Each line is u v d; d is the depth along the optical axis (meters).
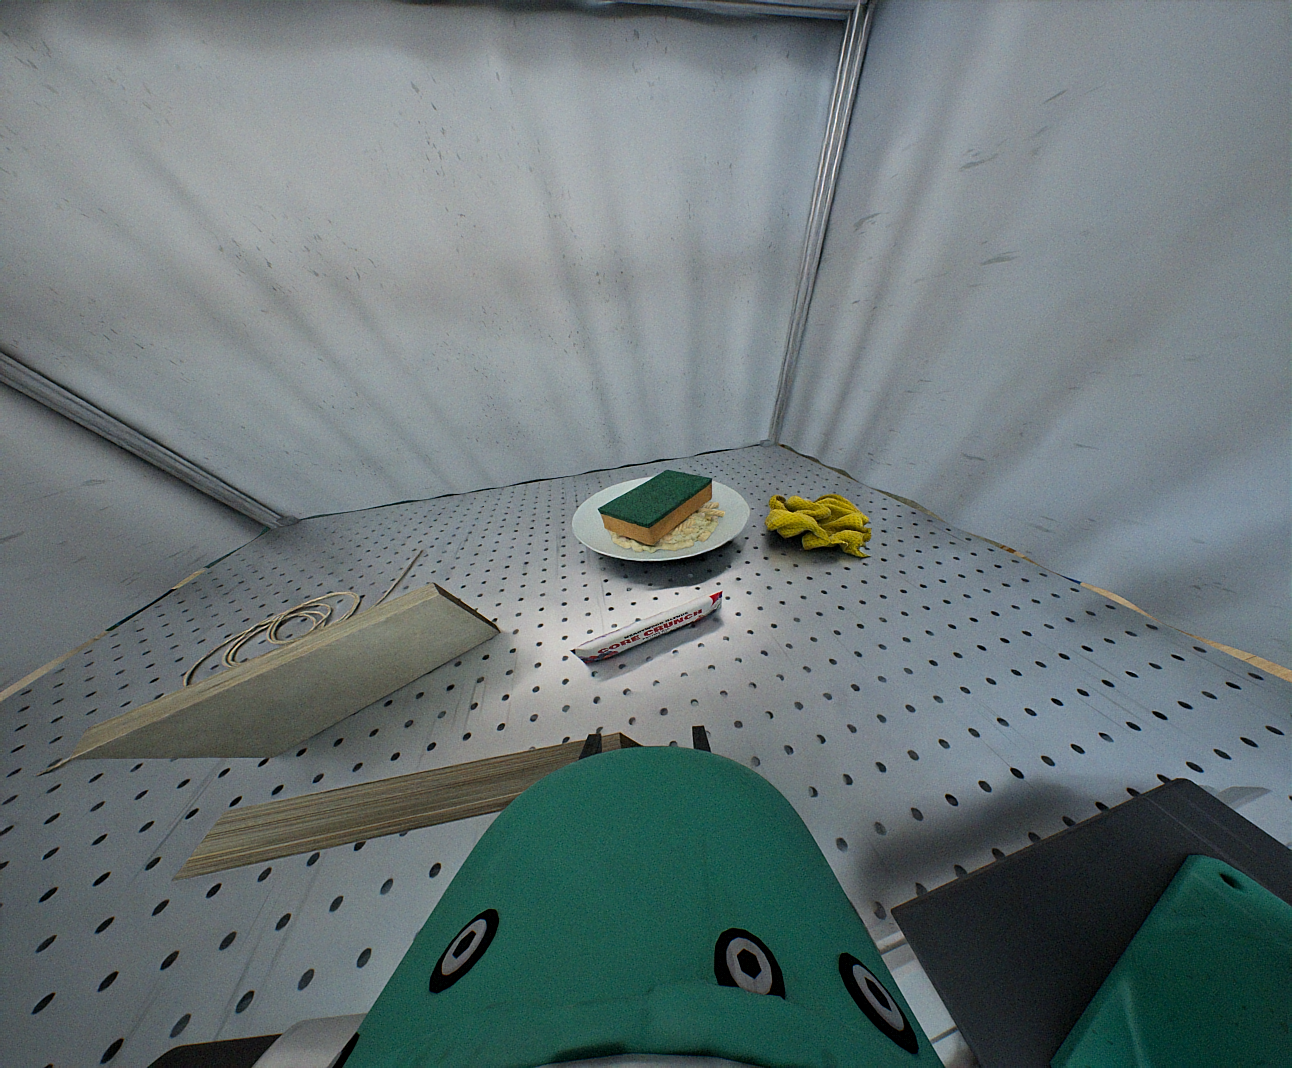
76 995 0.140
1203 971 0.093
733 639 0.272
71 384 0.364
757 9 0.287
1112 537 0.263
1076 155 0.222
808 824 0.168
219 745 0.190
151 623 0.353
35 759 0.232
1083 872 0.123
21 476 0.333
